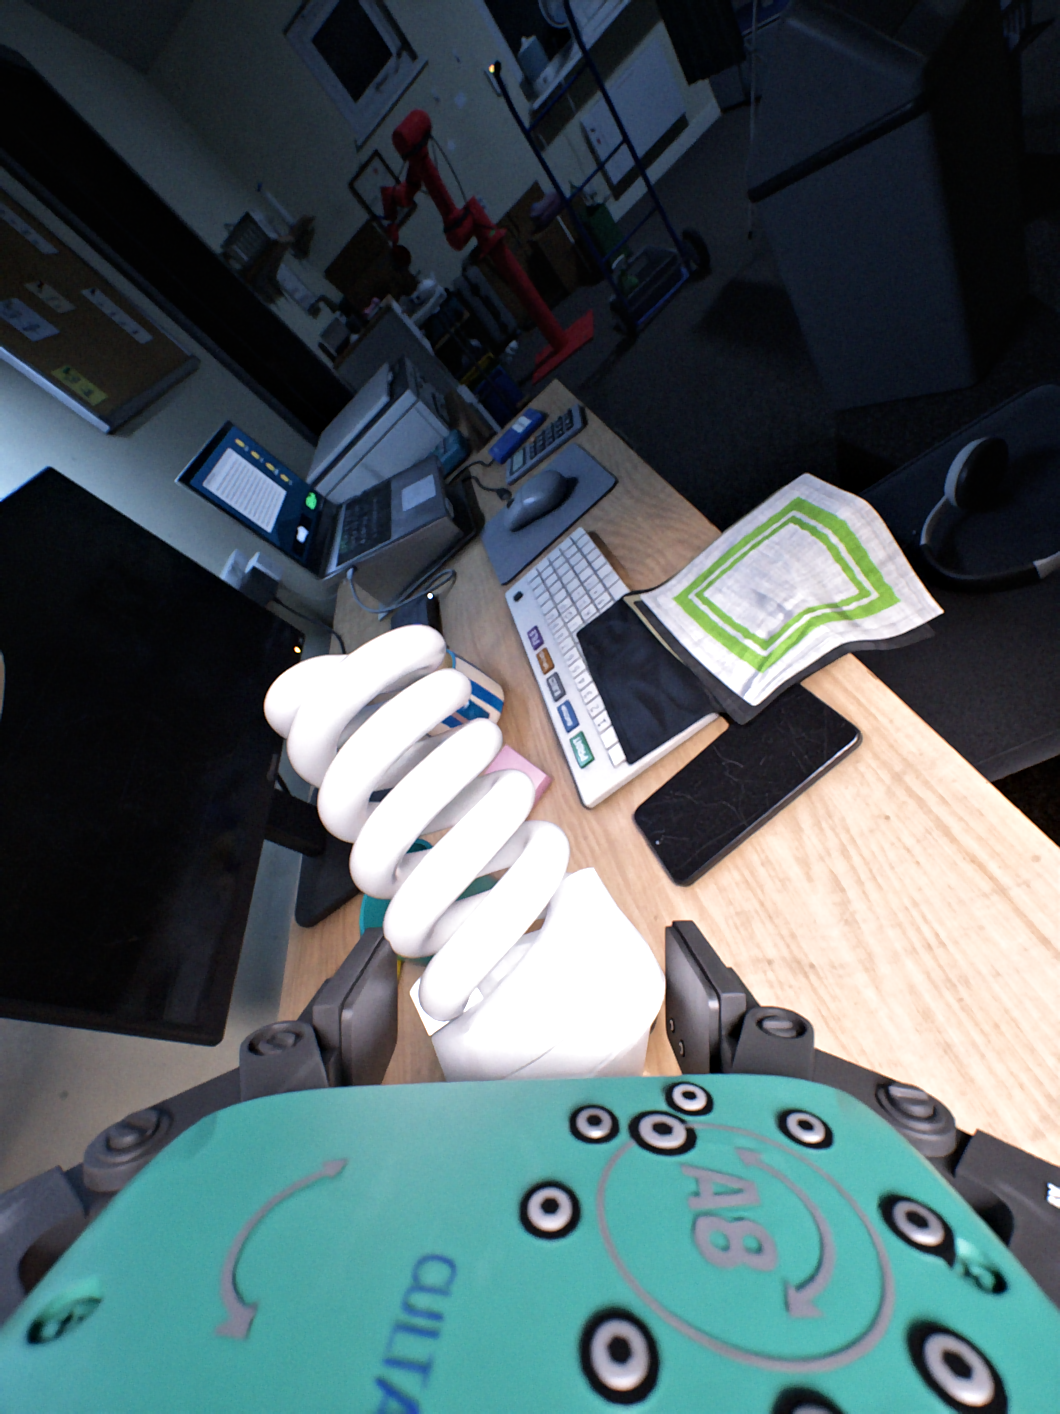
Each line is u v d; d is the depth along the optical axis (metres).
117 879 0.414
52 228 1.336
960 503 0.674
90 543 0.590
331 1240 0.054
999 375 1.362
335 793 0.140
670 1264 0.051
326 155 3.886
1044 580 0.595
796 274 1.377
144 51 3.305
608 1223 0.055
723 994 0.112
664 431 2.235
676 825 0.391
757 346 2.132
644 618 0.507
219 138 3.731
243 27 3.466
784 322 2.101
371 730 0.139
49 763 0.426
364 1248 0.053
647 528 0.619
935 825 0.303
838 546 0.448
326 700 0.141
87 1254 0.055
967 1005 0.258
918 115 1.025
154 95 3.329
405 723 0.140
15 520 0.534
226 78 3.577
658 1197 0.059
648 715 0.448
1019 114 1.618
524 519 0.791
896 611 0.433
